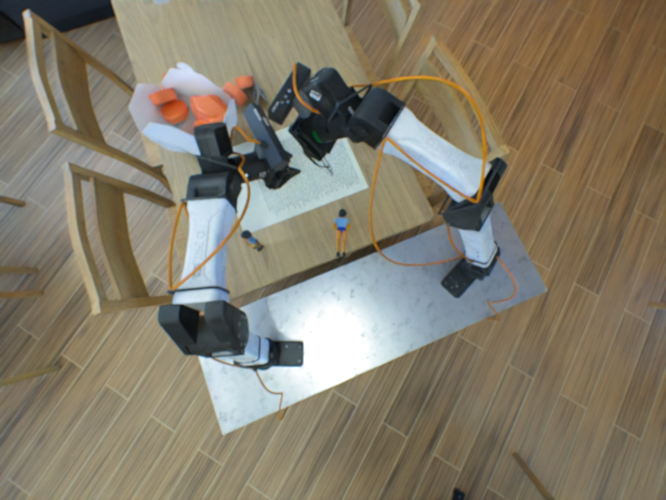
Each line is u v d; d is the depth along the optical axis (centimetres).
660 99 179.2
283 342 78.7
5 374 146.3
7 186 165.2
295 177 87.7
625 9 191.7
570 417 144.8
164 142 82.2
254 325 80.5
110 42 183.6
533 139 173.4
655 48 186.2
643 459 141.5
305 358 78.9
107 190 89.0
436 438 142.5
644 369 149.3
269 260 82.9
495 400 146.0
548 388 147.2
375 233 84.7
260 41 96.7
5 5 159.0
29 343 149.2
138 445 140.8
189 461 139.7
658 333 152.8
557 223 163.7
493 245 66.0
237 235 84.2
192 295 38.7
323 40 97.0
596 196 166.9
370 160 89.0
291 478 138.7
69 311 152.4
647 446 142.6
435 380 147.6
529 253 160.3
